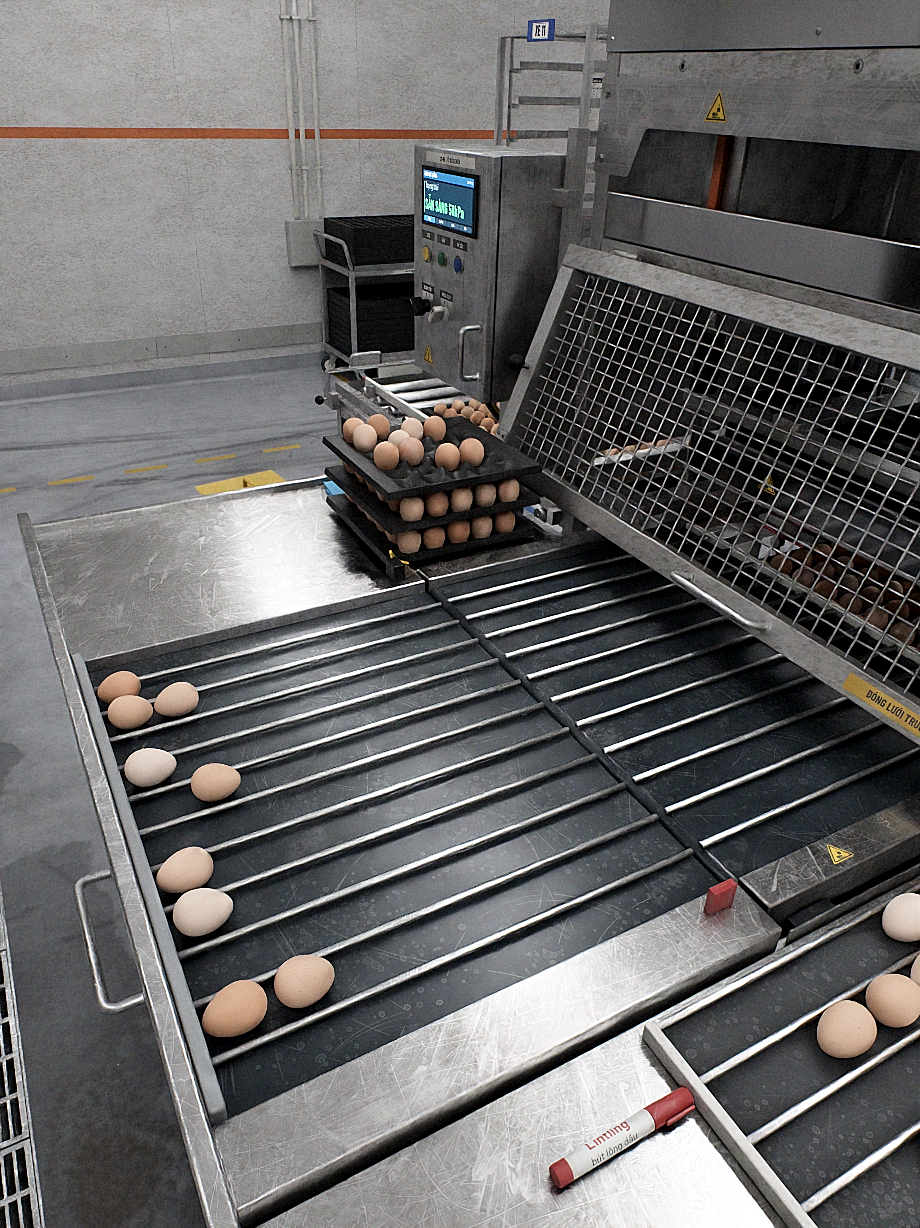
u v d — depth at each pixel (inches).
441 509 59.59
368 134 229.15
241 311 234.80
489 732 45.37
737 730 45.87
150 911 33.41
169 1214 64.15
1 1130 69.21
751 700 47.68
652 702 47.77
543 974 32.18
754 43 49.54
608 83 60.42
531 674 48.98
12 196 198.93
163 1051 28.44
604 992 31.61
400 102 229.27
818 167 72.77
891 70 43.20
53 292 211.72
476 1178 26.86
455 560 59.84
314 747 43.98
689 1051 30.47
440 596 57.11
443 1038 29.92
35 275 208.28
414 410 106.10
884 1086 29.58
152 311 224.27
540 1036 30.08
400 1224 25.72
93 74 195.57
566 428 73.30
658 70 56.39
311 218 232.22
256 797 40.33
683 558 53.38
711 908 34.48
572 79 248.41
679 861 38.13
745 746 44.77
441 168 67.97
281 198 226.36
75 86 195.03
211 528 64.94
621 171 61.28
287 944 33.93
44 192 201.46
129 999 37.20
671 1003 32.58
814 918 34.95
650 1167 27.27
